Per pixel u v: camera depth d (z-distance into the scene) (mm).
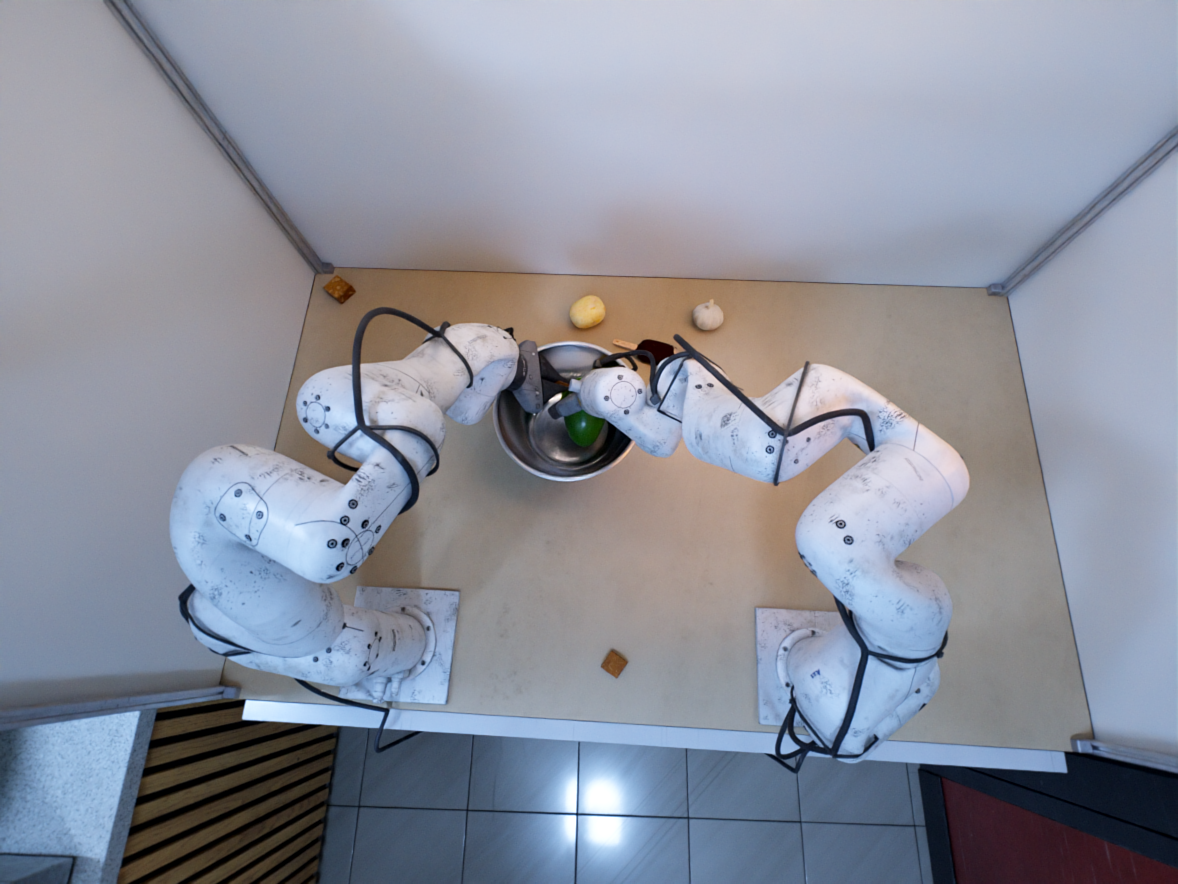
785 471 581
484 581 1052
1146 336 888
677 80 810
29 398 659
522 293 1240
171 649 893
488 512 1092
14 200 633
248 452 531
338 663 714
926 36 734
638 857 1590
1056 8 695
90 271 728
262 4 742
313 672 717
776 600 1029
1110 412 946
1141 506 884
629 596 1037
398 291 1249
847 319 1200
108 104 743
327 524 489
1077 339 1020
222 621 628
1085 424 995
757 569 1047
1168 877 920
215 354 962
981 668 986
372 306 1239
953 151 897
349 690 991
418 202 1067
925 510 524
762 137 892
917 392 1146
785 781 1638
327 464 1130
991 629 1005
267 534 496
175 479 886
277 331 1136
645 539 1069
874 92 811
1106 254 967
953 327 1189
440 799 1646
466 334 736
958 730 957
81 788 868
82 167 711
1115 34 719
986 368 1158
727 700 980
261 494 501
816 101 829
